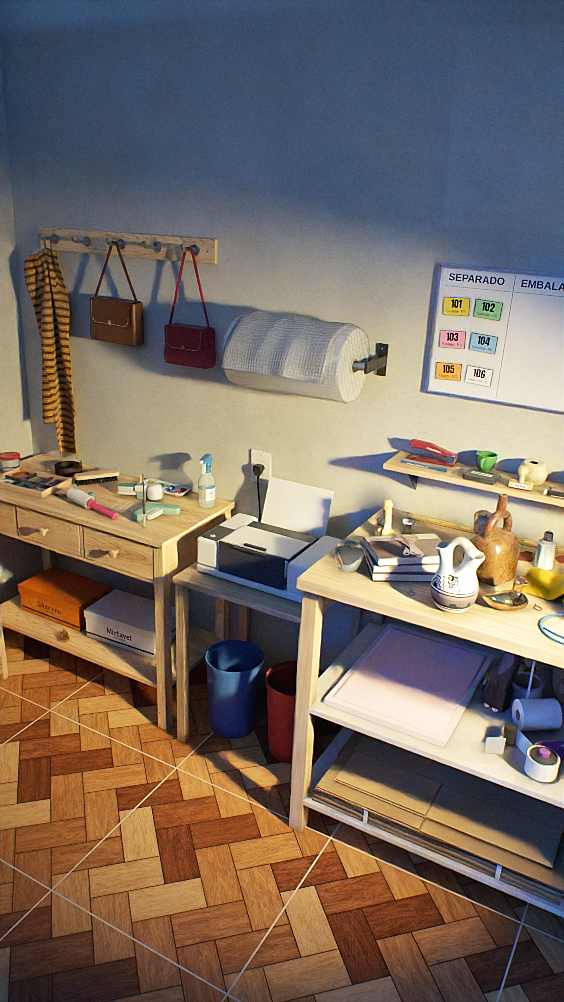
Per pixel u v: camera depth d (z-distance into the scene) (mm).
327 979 1903
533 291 2082
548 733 2105
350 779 2289
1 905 2062
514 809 2195
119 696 2948
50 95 2676
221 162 2433
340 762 2371
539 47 1904
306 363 2220
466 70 2002
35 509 2730
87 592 3092
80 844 2270
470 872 2071
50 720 2797
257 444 2704
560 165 1964
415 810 2180
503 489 2151
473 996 1875
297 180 2327
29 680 3019
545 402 2158
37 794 2451
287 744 2596
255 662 2787
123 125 2568
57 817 2364
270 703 2580
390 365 2366
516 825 2138
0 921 2016
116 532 2561
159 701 2740
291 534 2516
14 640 3280
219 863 2227
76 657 3181
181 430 2853
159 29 2394
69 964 1912
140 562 2569
